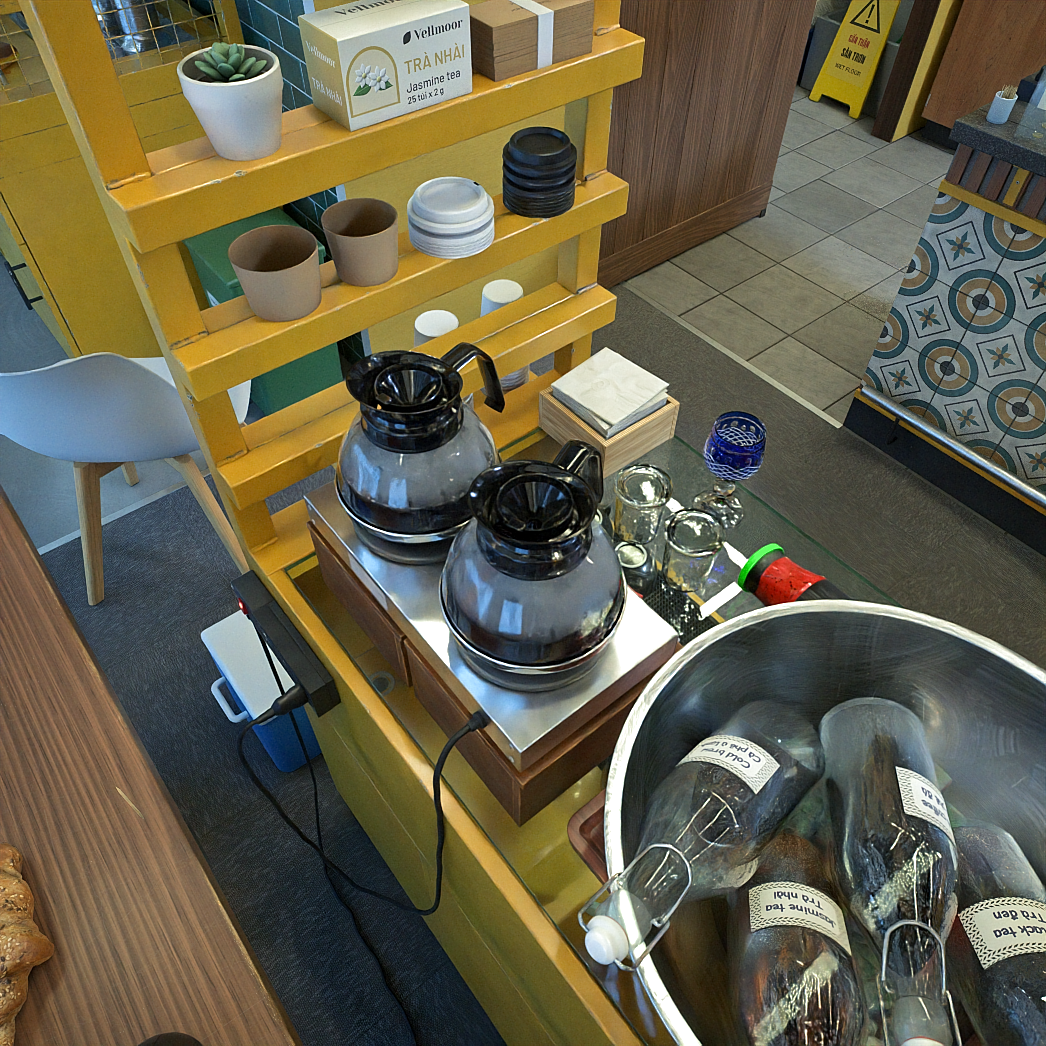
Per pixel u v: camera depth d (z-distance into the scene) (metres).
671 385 2.641
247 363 0.819
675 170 2.815
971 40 3.343
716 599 2.106
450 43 0.759
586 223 1.008
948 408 2.216
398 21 0.720
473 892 0.912
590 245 1.099
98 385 1.493
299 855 1.692
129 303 2.310
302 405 0.989
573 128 0.987
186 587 2.120
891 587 2.135
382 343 2.509
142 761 0.717
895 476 2.388
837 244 3.175
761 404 2.585
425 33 0.738
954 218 1.966
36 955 0.595
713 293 2.967
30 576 0.842
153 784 0.703
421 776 0.854
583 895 1.040
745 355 2.741
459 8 0.744
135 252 0.727
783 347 2.771
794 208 3.345
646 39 2.390
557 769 0.785
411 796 0.939
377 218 0.883
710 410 2.566
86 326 2.273
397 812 1.099
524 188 0.942
